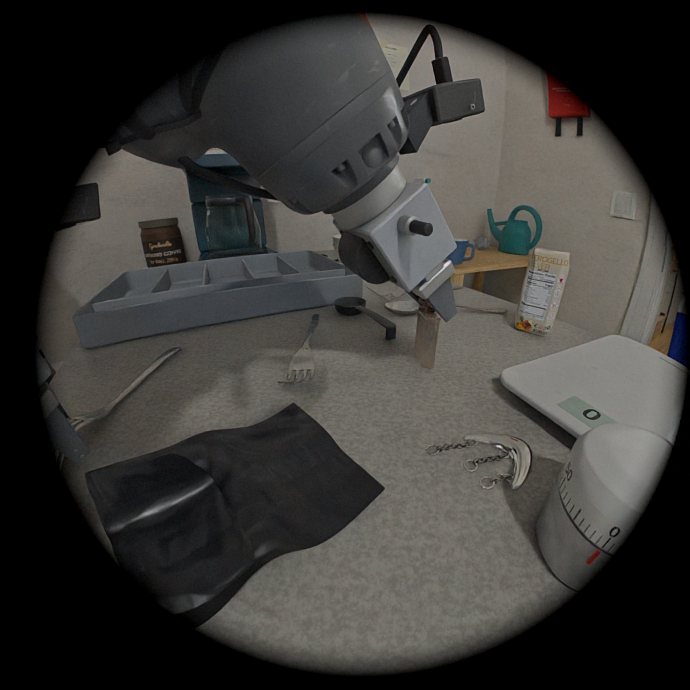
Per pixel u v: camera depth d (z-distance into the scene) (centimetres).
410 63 17.6
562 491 11.1
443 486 15.9
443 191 109.8
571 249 98.7
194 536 11.6
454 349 31.2
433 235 18.6
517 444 17.8
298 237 92.4
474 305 44.7
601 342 28.6
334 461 17.3
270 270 65.1
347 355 30.0
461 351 30.8
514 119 104.3
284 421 20.5
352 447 18.7
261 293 38.6
